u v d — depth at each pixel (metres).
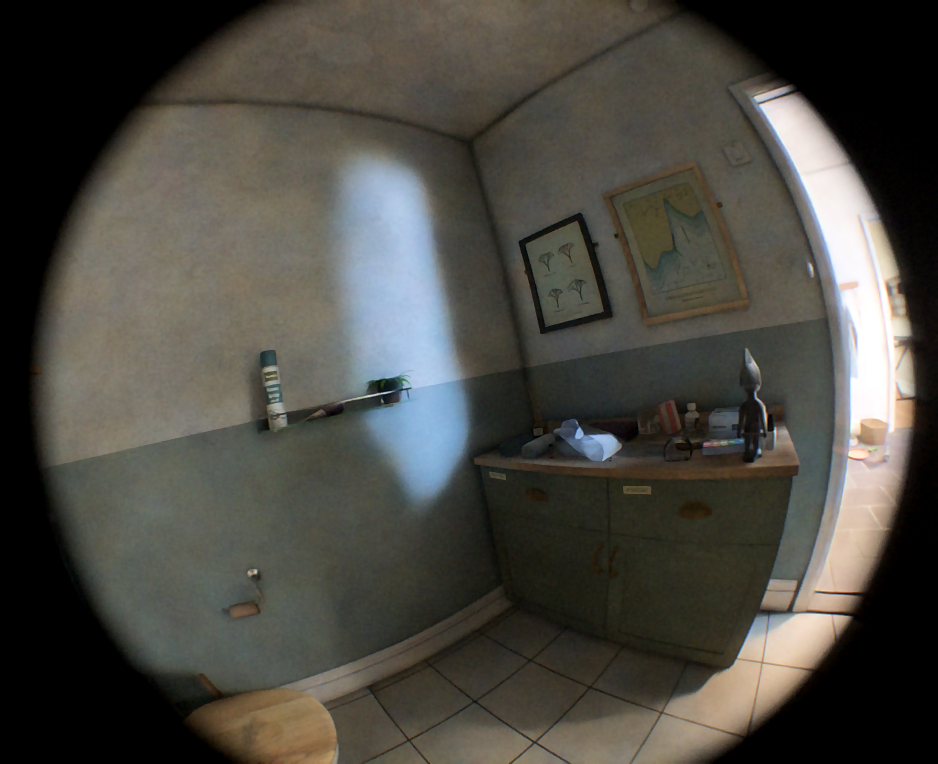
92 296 0.363
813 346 0.504
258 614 0.636
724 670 0.452
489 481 1.216
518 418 1.460
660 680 0.559
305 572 0.789
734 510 0.511
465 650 1.019
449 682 0.818
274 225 0.811
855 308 1.044
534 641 1.008
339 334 0.972
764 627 0.508
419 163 1.223
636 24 0.460
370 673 0.807
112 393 0.431
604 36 0.570
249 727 0.246
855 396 1.149
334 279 0.965
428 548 1.098
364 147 1.033
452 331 1.268
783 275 0.547
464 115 1.194
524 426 1.482
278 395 0.750
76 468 0.310
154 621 0.369
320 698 0.640
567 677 0.743
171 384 0.585
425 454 1.139
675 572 0.645
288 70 0.567
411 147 1.198
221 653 0.489
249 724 0.254
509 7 0.472
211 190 0.625
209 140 0.567
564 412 1.380
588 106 0.872
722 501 0.540
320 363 0.924
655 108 0.665
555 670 0.798
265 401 0.740
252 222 0.754
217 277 0.688
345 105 0.912
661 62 0.528
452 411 1.233
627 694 0.560
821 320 0.464
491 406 1.361
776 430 0.569
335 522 0.893
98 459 0.374
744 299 0.677
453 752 0.459
